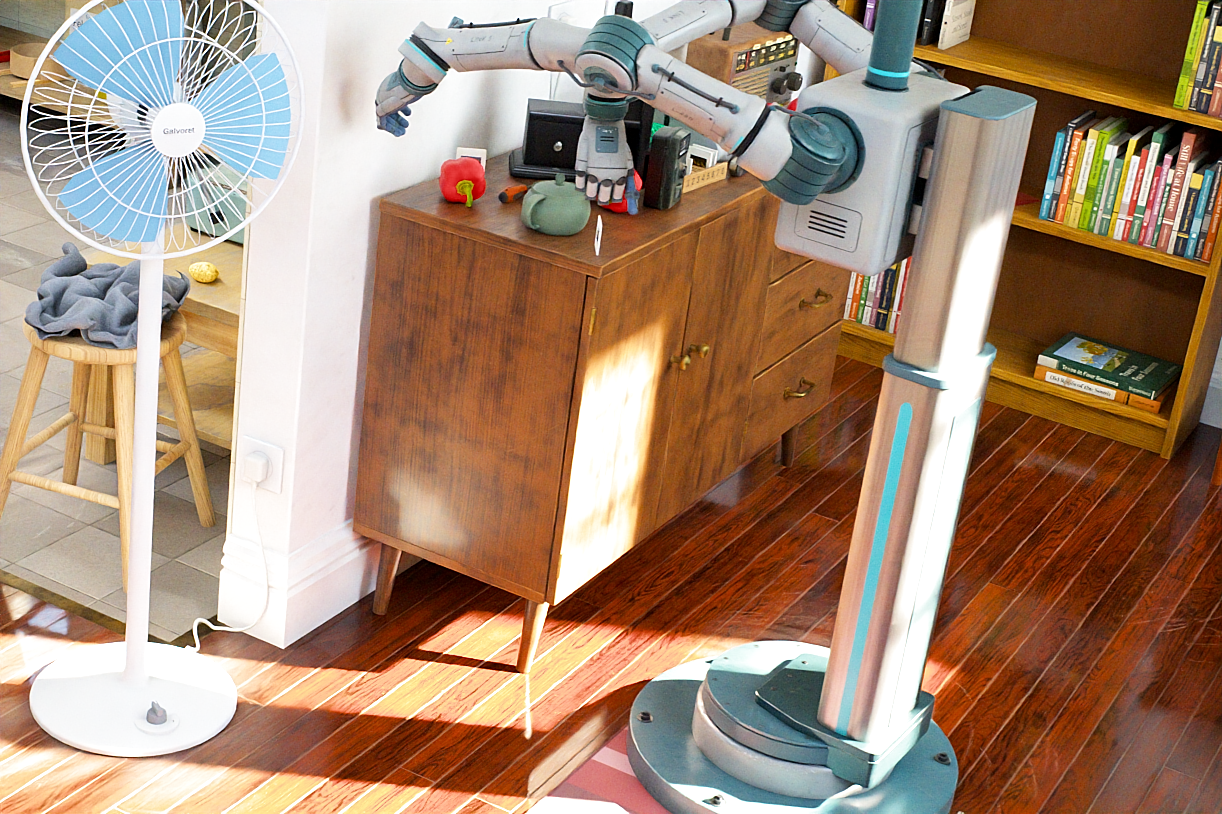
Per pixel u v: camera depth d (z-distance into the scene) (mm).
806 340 4172
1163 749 3577
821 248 2940
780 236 2971
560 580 3439
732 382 3872
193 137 2894
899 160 2851
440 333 3395
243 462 3470
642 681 3579
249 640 3547
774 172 2792
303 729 3316
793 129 2784
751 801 3187
